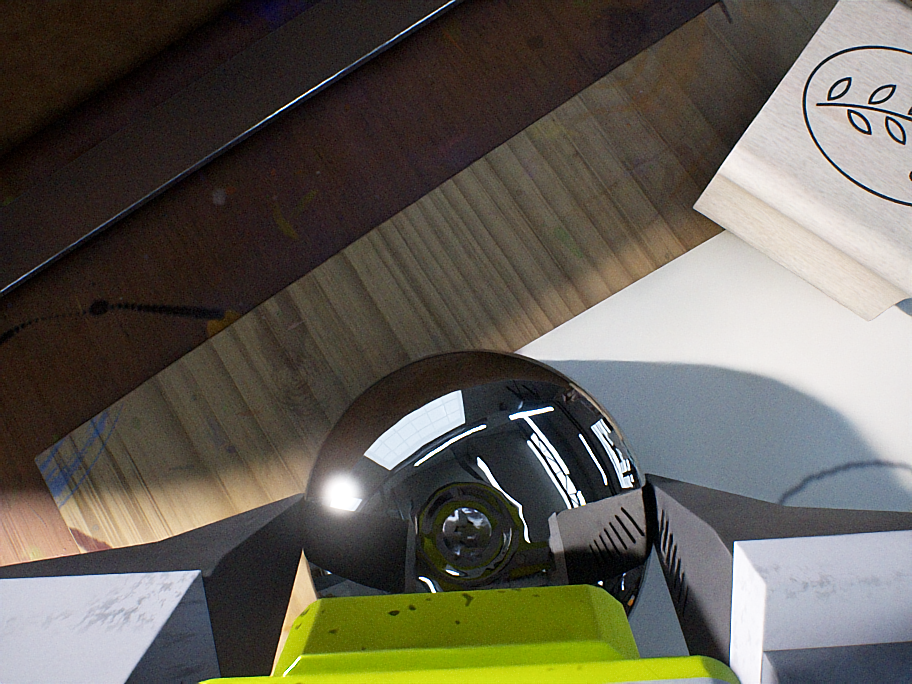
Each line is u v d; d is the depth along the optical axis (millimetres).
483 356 153
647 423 175
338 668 64
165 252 209
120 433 190
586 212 185
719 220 169
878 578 88
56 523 201
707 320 177
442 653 63
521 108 203
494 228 187
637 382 177
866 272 152
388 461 145
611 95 188
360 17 204
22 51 180
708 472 172
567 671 62
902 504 166
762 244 166
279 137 210
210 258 207
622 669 62
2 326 211
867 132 140
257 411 187
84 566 110
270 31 215
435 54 208
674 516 131
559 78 203
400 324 186
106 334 207
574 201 186
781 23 186
